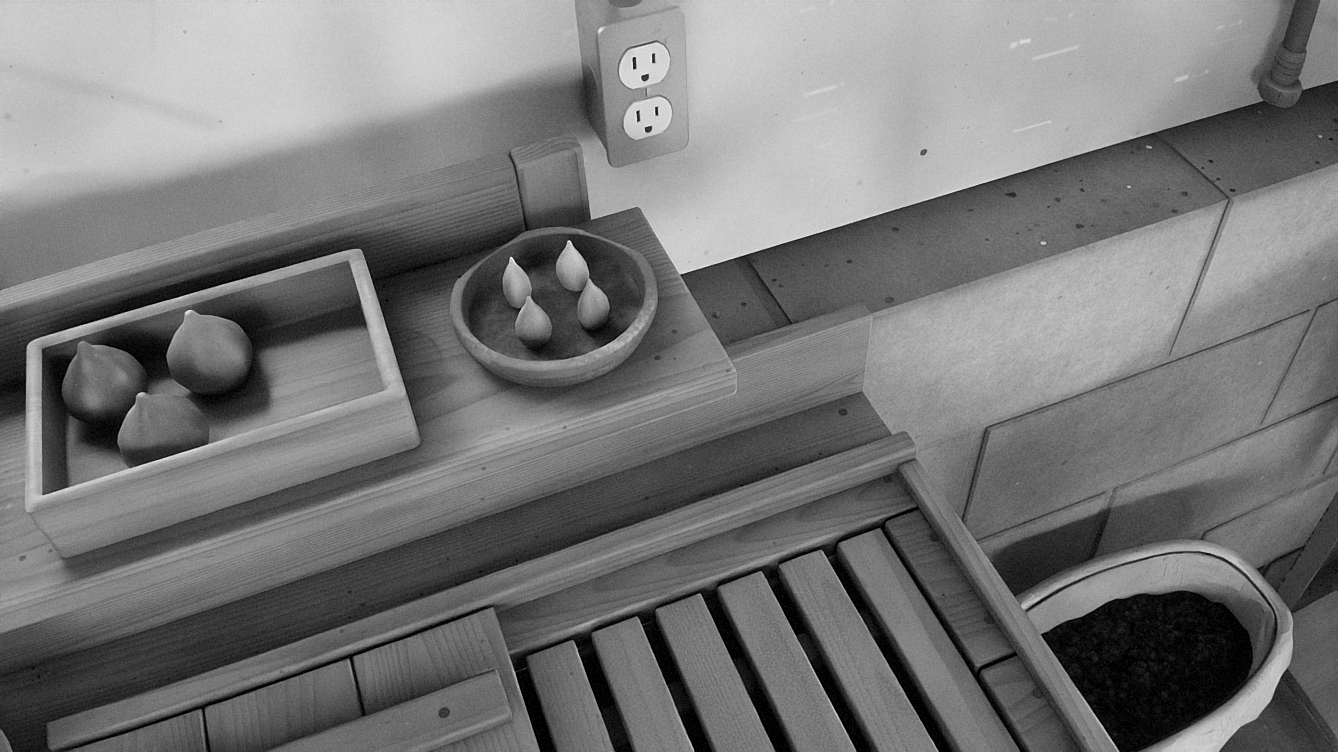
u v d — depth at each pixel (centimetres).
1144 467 122.8
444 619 75.1
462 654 73.2
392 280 63.6
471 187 61.9
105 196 68.4
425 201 61.4
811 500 81.6
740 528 80.7
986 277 89.5
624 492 83.4
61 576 51.1
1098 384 107.7
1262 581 117.9
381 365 53.8
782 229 91.6
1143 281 97.5
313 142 71.1
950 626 74.8
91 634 75.7
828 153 87.6
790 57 79.9
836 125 85.9
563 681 73.7
